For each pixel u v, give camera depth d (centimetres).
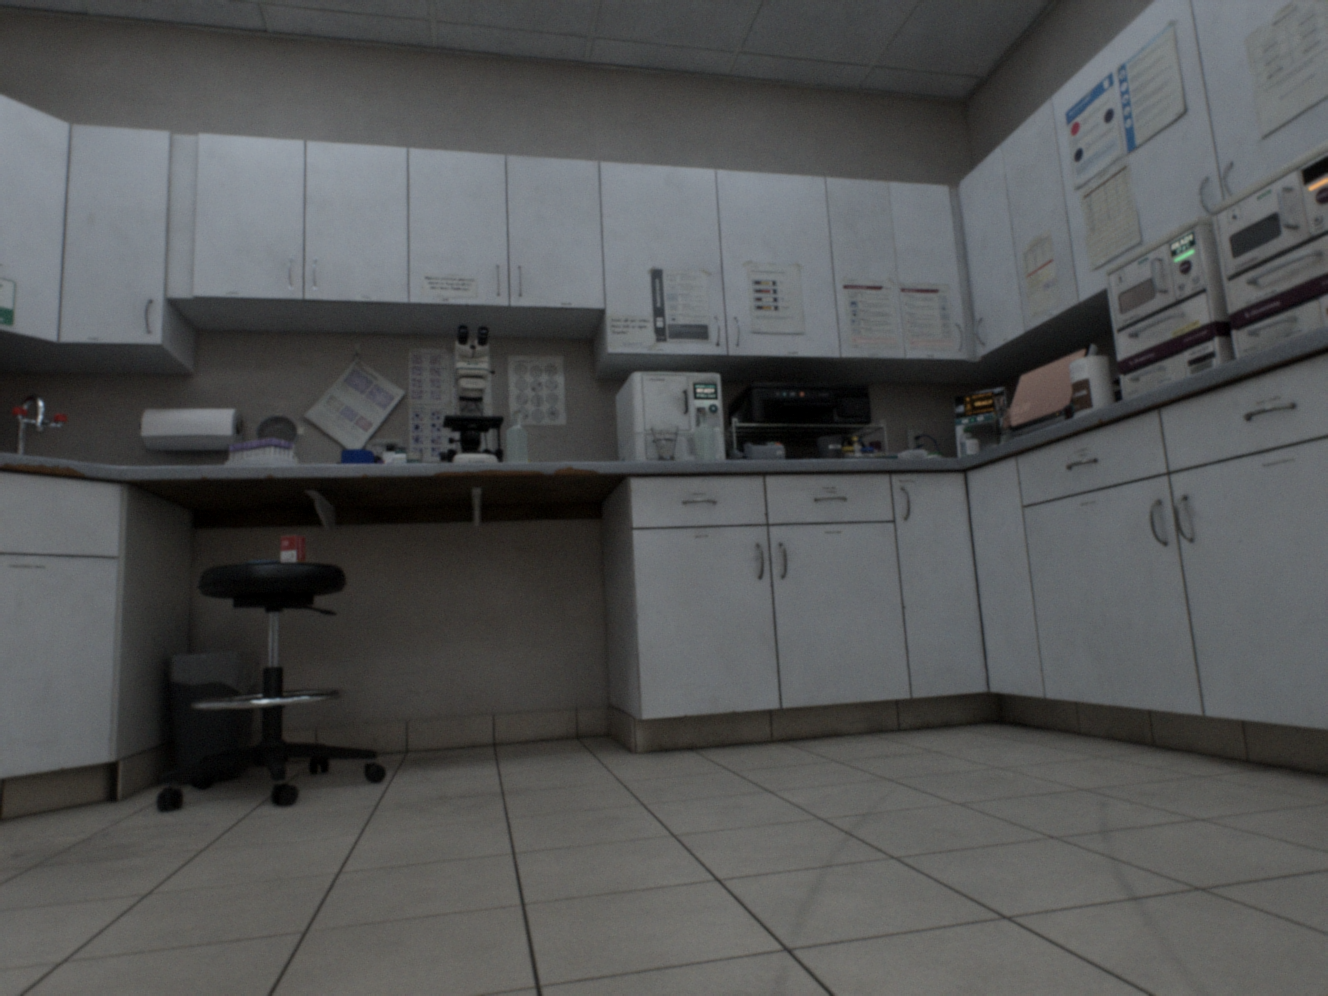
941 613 282.5
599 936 109.5
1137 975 89.7
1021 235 305.2
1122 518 222.6
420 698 299.9
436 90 338.0
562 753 272.8
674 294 310.8
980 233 329.5
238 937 116.5
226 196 281.5
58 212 268.0
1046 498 251.8
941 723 287.4
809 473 282.5
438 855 154.3
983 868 129.3
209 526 291.2
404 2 312.3
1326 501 169.4
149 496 253.8
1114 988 87.1
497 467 255.6
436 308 295.4
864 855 139.6
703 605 265.1
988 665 281.8
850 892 121.5
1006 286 314.2
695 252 315.5
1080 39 319.6
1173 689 207.3
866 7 327.8
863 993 89.0
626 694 278.3
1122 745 231.3
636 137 353.9
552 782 221.9
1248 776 184.0
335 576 236.8
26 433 286.3
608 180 312.5
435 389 318.5
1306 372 172.9
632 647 266.2
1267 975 88.1
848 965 96.3
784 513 276.0
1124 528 221.9
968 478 291.1
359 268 287.2
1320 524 170.7
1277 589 180.0
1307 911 105.0
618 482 280.2
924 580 283.0
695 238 316.4
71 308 265.5
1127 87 255.0
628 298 306.7
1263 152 212.1
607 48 343.0
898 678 275.4
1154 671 213.0
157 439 282.1
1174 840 138.7
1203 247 202.2
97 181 273.3
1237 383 188.5
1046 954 96.4
